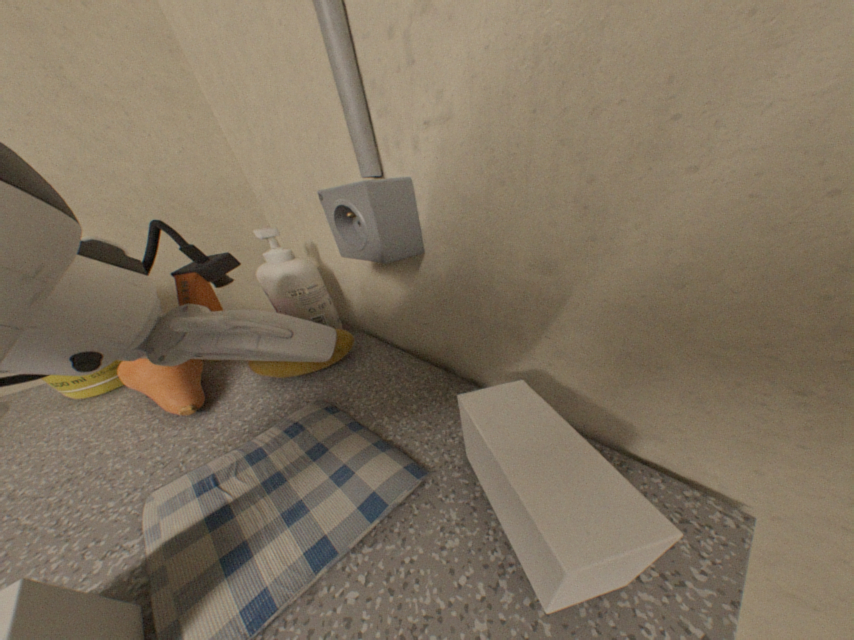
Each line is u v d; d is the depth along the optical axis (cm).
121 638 12.0
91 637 11.1
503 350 23.0
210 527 16.7
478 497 17.1
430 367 30.4
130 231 37.5
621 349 15.9
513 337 21.4
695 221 10.9
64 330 13.7
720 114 9.2
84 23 29.7
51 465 23.6
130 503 19.4
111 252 18.0
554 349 19.3
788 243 9.6
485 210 17.2
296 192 33.8
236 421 26.0
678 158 10.4
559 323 17.8
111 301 15.0
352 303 40.6
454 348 28.1
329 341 21.9
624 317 14.8
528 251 16.6
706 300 12.0
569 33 10.6
